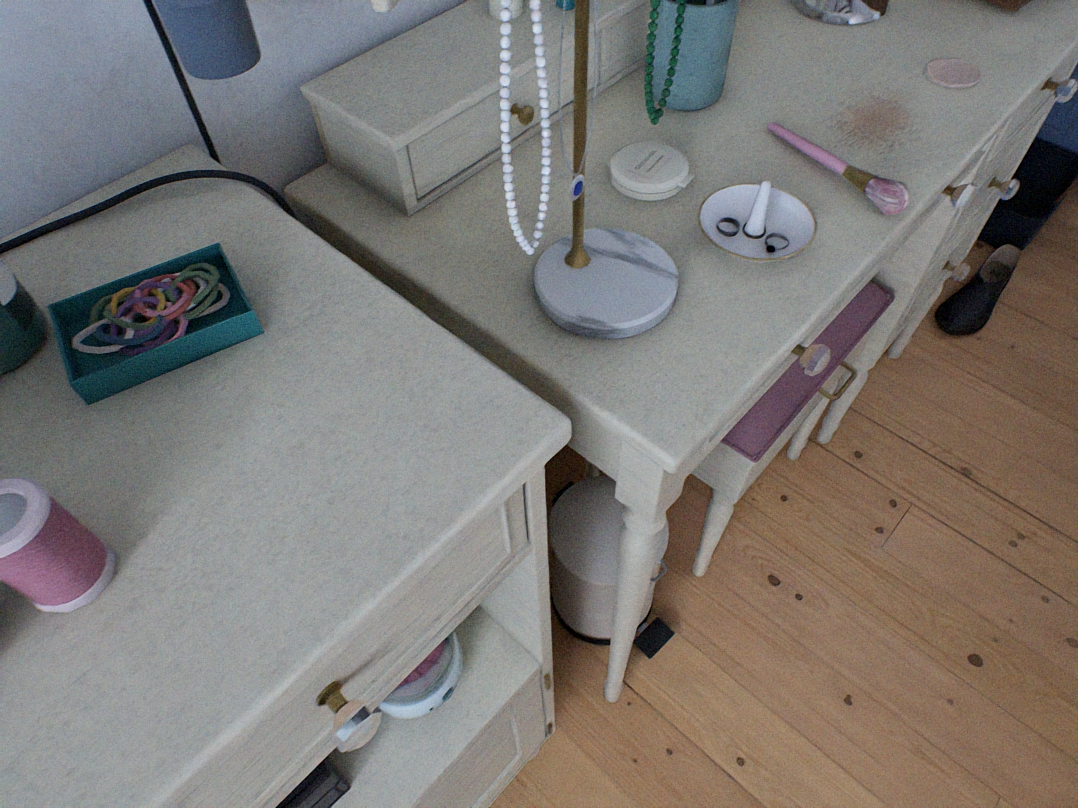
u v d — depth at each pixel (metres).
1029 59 0.802
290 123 0.694
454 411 0.438
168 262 0.490
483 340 0.654
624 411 0.534
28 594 0.351
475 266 0.628
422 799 0.703
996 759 1.083
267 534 0.393
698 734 1.112
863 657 1.174
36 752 0.331
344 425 0.434
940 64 0.793
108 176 0.596
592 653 1.187
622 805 1.058
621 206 0.671
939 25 0.850
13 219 0.561
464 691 0.749
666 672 1.167
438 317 0.692
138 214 0.554
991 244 1.726
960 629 1.197
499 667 0.762
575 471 1.390
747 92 0.776
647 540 0.689
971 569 1.258
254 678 0.348
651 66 0.513
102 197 0.567
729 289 0.605
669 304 0.578
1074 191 1.842
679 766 1.086
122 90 0.569
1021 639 1.186
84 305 0.480
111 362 0.464
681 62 0.715
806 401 0.953
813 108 0.756
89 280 0.512
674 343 0.572
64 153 0.563
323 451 0.424
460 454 0.420
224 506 0.404
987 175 0.990
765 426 0.915
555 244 0.617
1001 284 1.581
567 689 1.155
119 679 0.349
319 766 0.644
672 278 0.590
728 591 1.244
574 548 1.016
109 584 0.378
